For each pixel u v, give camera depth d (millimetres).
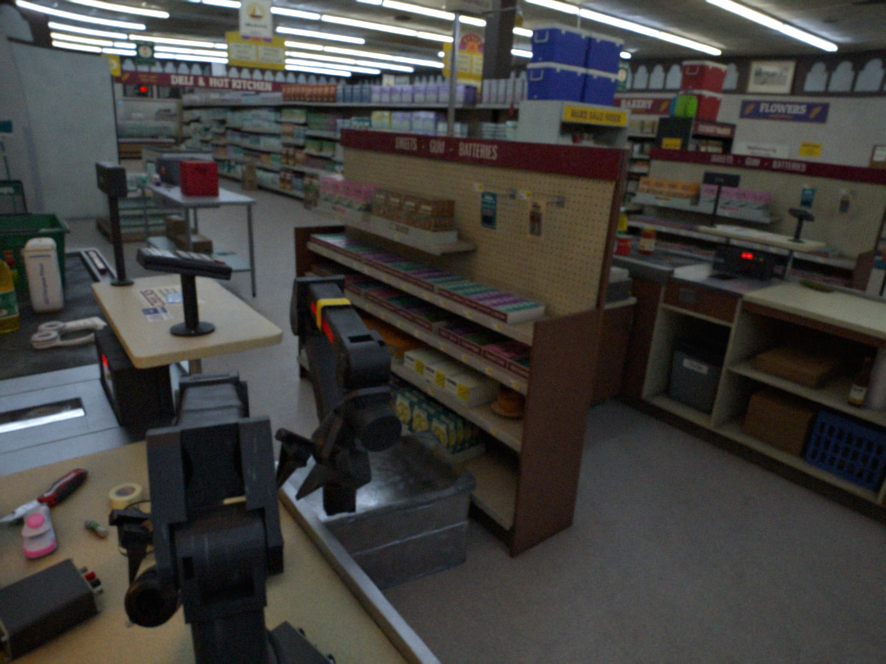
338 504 1014
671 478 2803
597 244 2030
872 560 2297
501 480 2401
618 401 3592
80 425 1252
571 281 2149
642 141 9005
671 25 10729
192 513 412
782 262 4431
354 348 821
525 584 2078
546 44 6118
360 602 845
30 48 7470
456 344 2391
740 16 9403
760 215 4353
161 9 11960
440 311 2678
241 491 437
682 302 3082
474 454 2556
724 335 3554
